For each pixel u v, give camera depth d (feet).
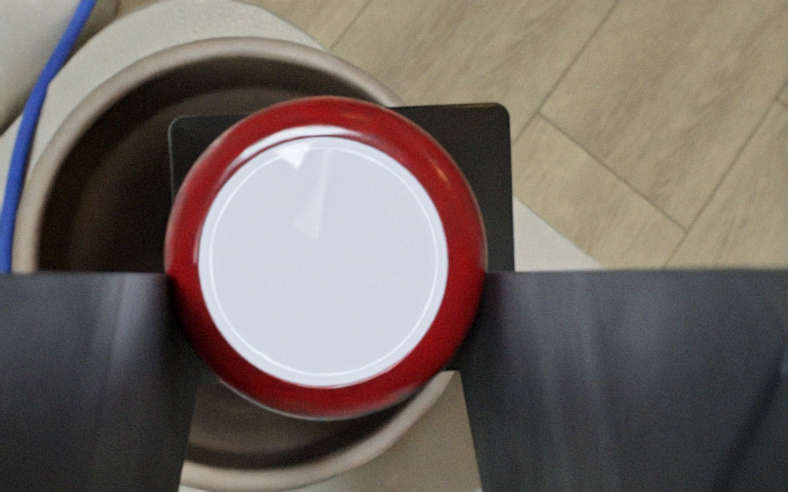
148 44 0.971
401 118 0.328
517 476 0.282
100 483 0.226
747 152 3.378
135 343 0.268
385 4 3.180
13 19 0.950
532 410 0.261
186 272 0.320
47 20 0.975
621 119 3.296
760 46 3.451
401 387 0.326
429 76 3.175
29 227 0.604
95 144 0.651
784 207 3.376
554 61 3.276
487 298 0.335
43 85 0.944
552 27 3.293
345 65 0.660
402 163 0.318
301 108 0.320
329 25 3.130
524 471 0.272
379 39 3.158
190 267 0.319
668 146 3.318
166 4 0.986
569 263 1.031
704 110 3.367
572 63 3.289
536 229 1.031
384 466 0.948
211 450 0.655
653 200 3.277
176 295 0.323
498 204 0.521
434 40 3.197
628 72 3.327
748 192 3.356
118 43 0.967
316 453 0.637
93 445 0.220
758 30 3.459
